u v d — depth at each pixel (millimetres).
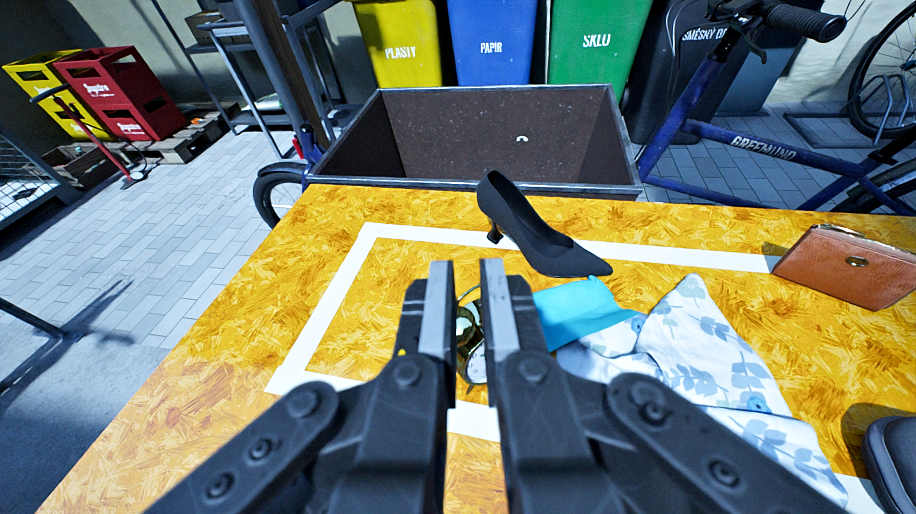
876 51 1913
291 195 2154
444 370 73
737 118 2201
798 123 2053
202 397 476
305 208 755
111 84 2280
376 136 1287
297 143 2090
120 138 2451
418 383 63
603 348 431
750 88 2126
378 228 681
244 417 450
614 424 57
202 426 448
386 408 59
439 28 1881
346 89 2786
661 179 1049
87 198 2409
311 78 1701
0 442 1247
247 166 2474
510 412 57
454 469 383
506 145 1361
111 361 1437
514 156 1385
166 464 420
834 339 436
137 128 2525
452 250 618
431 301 84
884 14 1875
